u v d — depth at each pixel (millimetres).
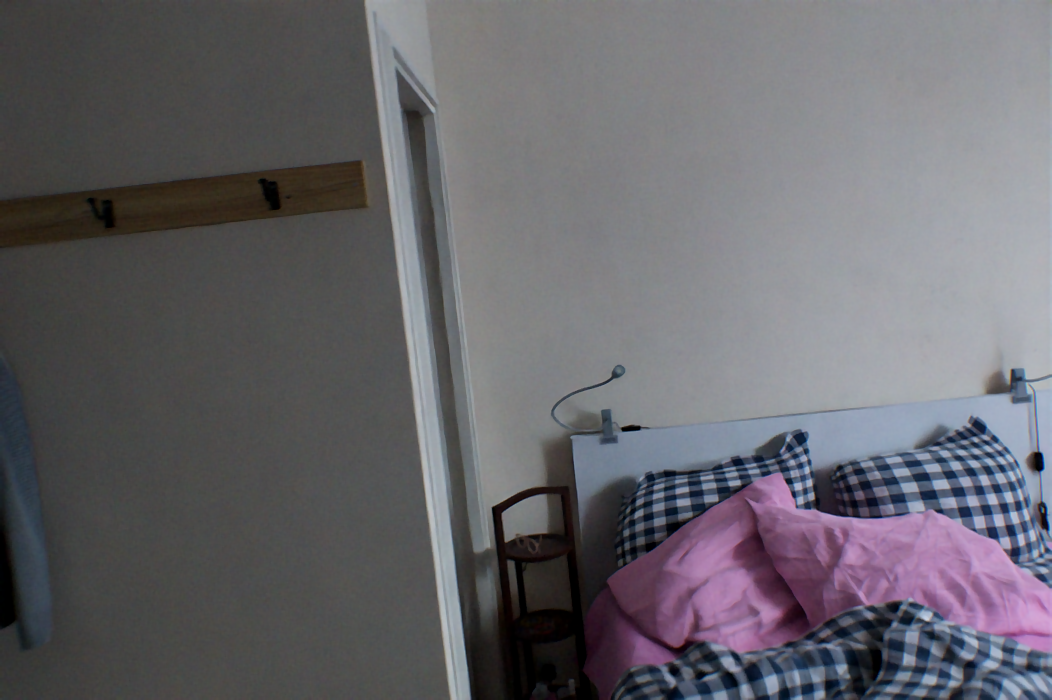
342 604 1798
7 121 1699
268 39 1667
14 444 1739
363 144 1685
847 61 2649
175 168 1701
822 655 1929
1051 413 2705
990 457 2593
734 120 2679
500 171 2717
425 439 1822
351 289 1719
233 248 1716
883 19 2631
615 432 2768
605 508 2780
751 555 2463
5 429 1727
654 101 2679
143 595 1808
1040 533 2599
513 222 2734
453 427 2633
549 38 2665
